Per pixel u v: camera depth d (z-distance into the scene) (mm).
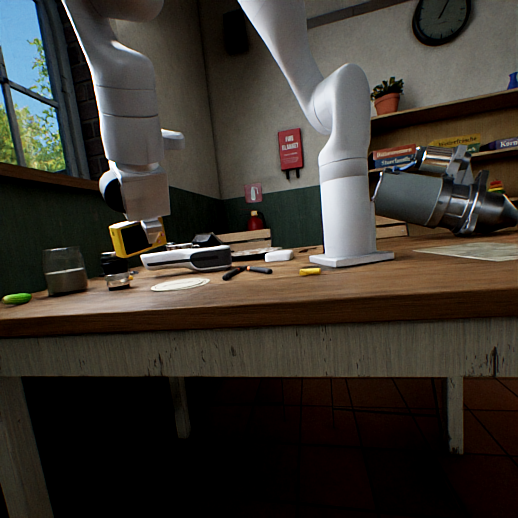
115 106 309
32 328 410
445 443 983
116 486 965
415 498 834
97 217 975
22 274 707
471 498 815
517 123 1883
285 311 323
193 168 1864
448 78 1935
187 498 924
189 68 1932
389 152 1858
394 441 1052
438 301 287
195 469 1035
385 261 508
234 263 779
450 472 902
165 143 397
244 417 1291
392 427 1122
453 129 1965
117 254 410
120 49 294
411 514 792
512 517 754
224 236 1576
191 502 908
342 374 370
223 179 2381
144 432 1137
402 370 353
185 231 1663
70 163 1229
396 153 1849
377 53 2001
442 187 711
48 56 1171
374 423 1155
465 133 1954
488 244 546
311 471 968
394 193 750
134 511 901
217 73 2256
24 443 545
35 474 561
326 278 420
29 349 482
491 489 834
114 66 289
